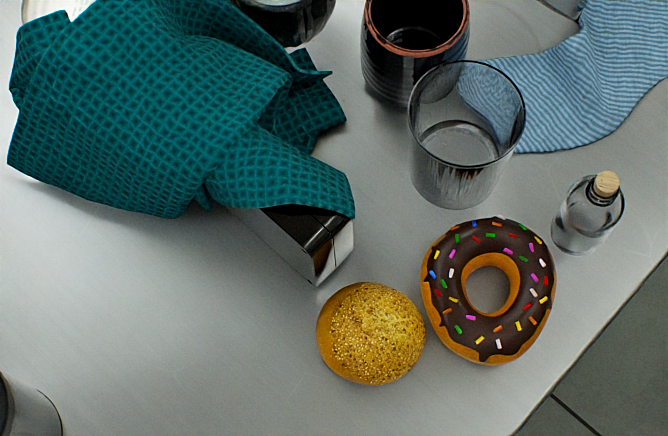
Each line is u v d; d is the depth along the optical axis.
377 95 0.745
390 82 0.712
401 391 0.682
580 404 1.518
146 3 0.658
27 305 0.710
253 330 0.700
